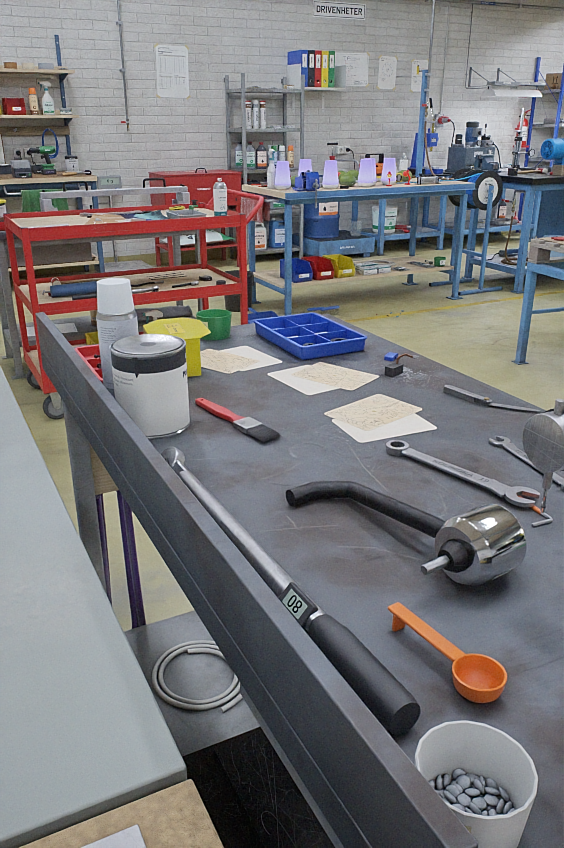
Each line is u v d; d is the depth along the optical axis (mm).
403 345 4603
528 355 4404
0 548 841
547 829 486
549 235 6191
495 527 715
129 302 1136
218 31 6658
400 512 815
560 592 727
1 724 597
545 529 838
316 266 5490
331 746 502
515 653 645
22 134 6198
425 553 793
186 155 6922
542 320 5157
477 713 580
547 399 3719
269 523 852
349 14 7151
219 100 6880
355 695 490
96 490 1620
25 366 4235
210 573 687
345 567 768
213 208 3861
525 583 741
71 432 1502
